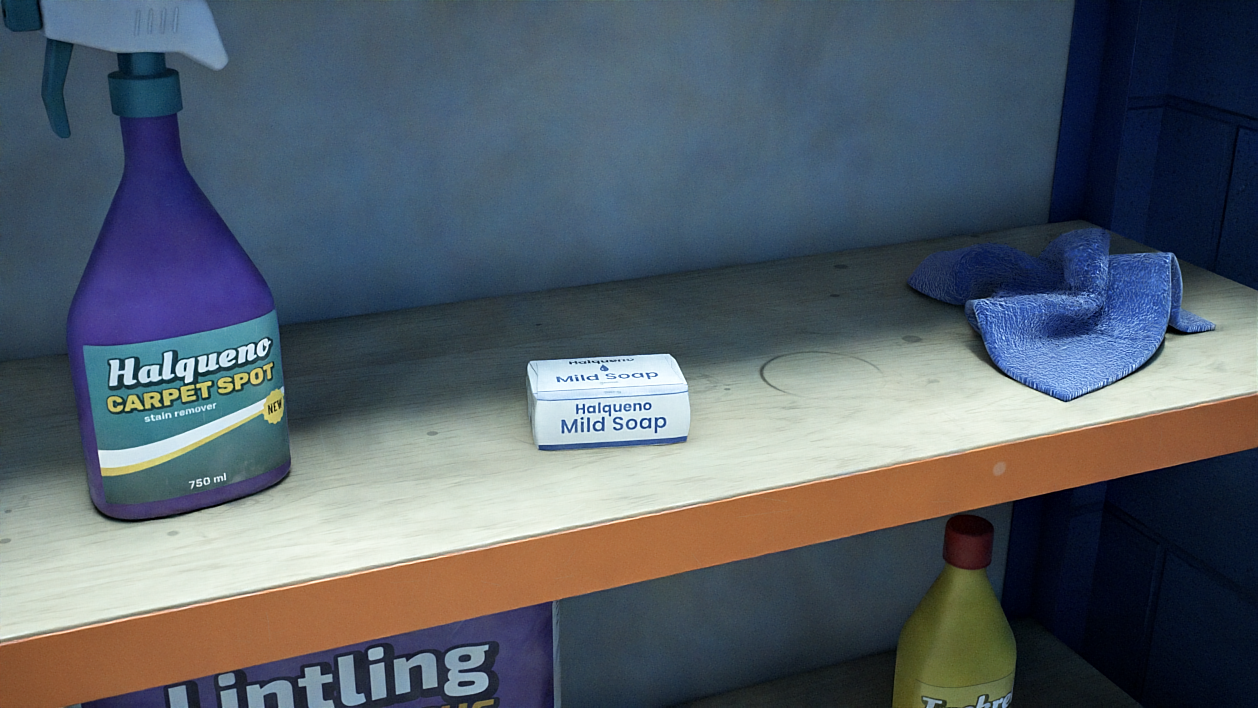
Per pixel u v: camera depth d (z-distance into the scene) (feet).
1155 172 4.210
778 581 4.183
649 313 3.370
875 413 2.846
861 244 3.872
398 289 3.387
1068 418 2.829
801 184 3.728
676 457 2.655
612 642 4.019
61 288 3.079
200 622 2.194
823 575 4.244
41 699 2.135
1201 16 3.960
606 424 2.666
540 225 3.474
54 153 2.976
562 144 3.421
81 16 2.130
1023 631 4.547
